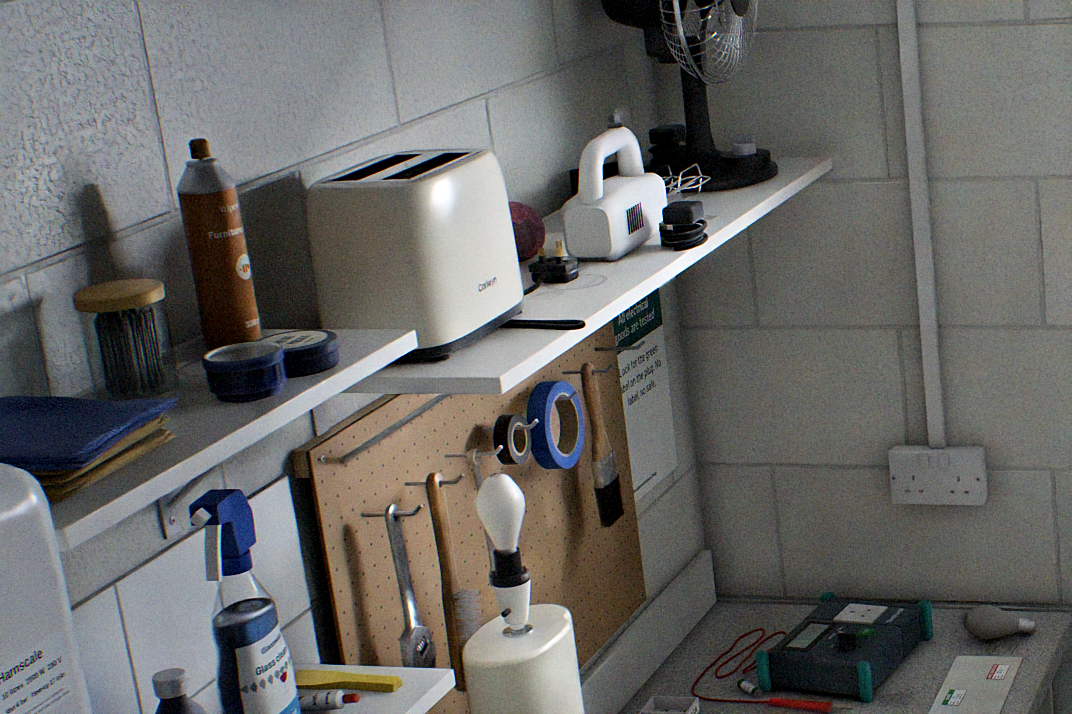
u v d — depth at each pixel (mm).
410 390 2108
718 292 3269
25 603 1455
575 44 2910
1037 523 3279
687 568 3315
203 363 1827
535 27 2788
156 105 1999
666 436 3243
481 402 2601
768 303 3257
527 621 2397
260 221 2170
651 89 3175
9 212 1802
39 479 1596
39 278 1841
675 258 2537
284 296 2215
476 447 2590
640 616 3139
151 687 1991
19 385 1817
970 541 3312
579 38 2923
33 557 1462
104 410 1714
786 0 3102
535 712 2326
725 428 3339
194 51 2057
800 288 3239
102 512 1582
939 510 3307
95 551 1918
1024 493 3268
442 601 2510
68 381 1879
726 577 3422
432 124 2520
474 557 2588
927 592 3356
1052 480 3251
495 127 2679
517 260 2300
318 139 2276
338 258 2118
